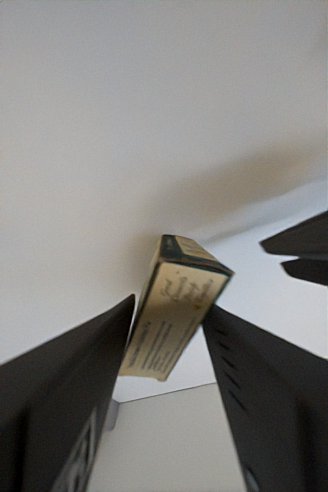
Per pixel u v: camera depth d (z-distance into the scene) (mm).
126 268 150
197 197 124
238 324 51
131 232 135
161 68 91
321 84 97
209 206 128
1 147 105
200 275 57
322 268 57
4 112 97
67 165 111
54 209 124
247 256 150
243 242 143
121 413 255
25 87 92
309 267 61
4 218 125
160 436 212
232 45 88
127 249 142
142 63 90
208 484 164
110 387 54
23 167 110
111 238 136
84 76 91
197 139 107
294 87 97
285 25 86
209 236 139
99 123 101
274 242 58
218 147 110
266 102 100
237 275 160
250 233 140
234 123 104
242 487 156
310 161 116
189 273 57
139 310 64
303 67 93
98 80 92
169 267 56
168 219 131
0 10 80
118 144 107
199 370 235
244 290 169
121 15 82
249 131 106
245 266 155
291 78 95
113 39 85
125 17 82
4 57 87
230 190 123
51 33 84
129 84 94
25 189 116
